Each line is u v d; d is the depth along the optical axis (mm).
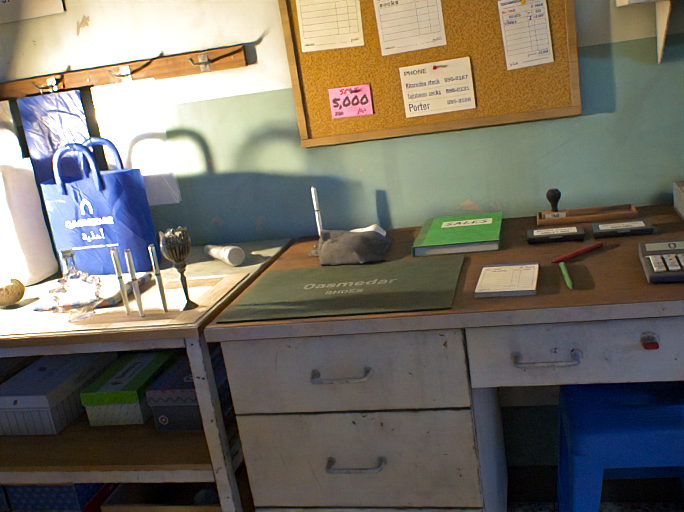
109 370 1804
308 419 1380
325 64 1772
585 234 1566
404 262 1547
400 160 1816
